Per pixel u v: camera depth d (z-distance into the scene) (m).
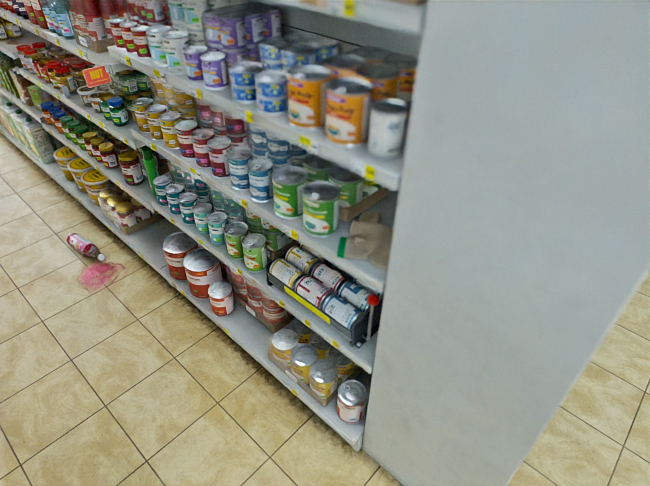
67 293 2.161
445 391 1.097
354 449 1.587
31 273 2.264
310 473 1.526
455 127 0.743
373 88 0.981
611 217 0.638
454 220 0.834
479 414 1.047
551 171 0.666
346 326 1.302
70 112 2.457
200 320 2.044
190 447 1.589
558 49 0.586
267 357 1.739
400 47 1.168
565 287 0.739
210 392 1.759
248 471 1.528
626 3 0.516
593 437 1.643
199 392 1.759
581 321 0.748
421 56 0.726
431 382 1.120
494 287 0.842
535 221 0.722
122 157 1.974
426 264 0.939
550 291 0.763
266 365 1.722
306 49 1.123
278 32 1.290
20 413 1.677
